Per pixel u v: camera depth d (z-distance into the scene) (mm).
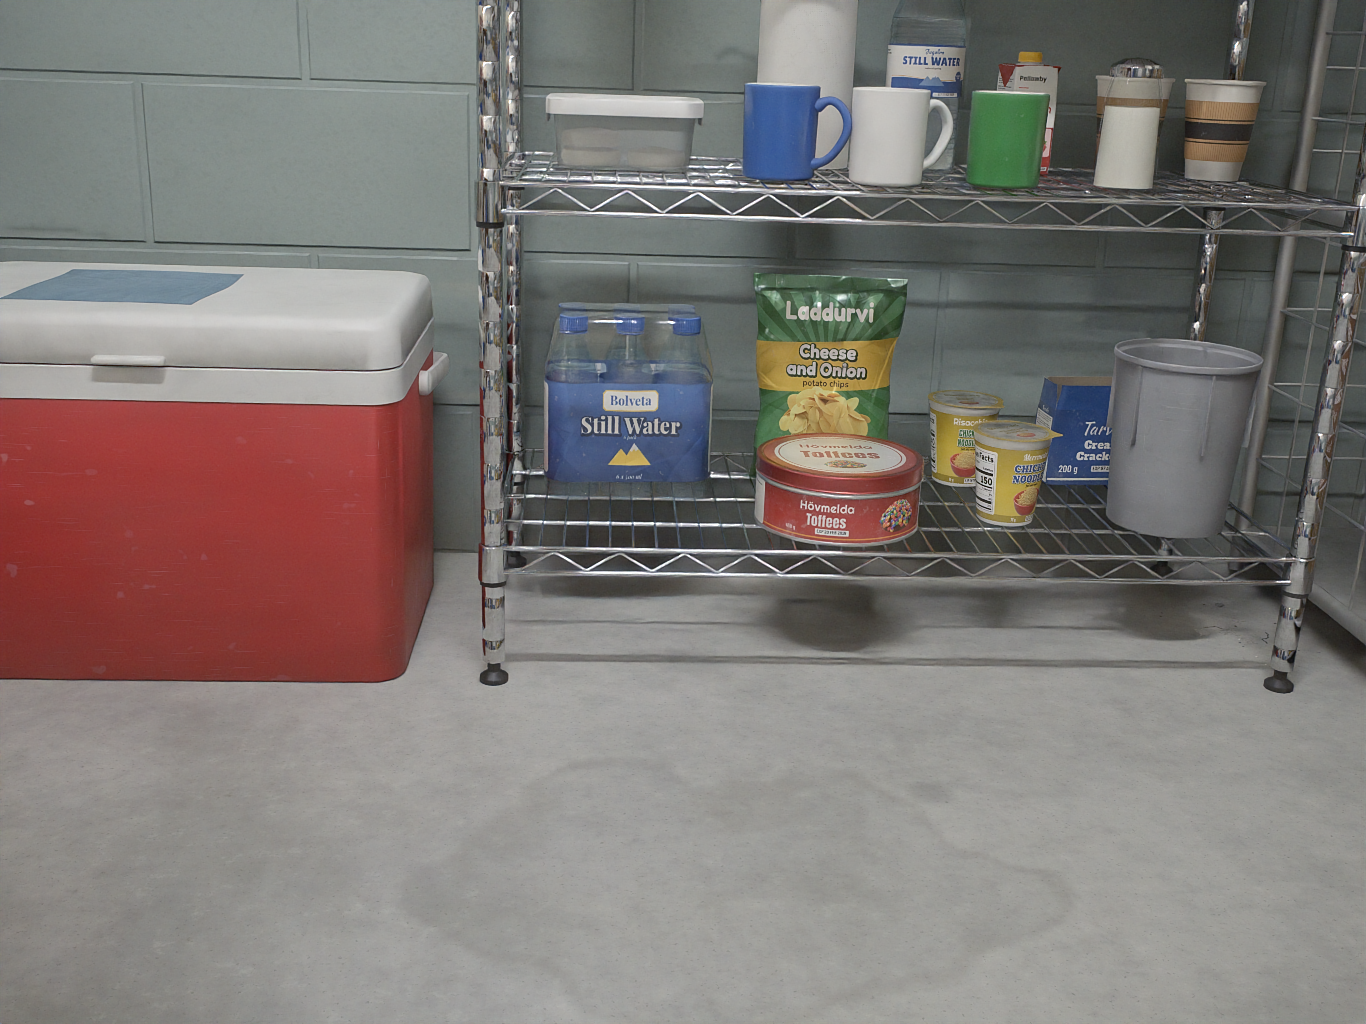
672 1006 1061
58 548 1497
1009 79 1662
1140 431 1606
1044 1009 1073
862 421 1730
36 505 1480
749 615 1787
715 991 1080
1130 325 1908
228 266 1728
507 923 1153
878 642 1720
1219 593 1915
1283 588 1593
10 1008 1034
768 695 1571
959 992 1089
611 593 1842
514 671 1608
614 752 1434
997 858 1270
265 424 1464
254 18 1737
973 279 1879
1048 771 1427
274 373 1446
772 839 1288
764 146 1484
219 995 1056
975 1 1771
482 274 1435
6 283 1569
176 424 1459
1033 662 1679
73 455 1465
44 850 1232
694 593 1852
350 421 1467
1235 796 1391
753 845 1277
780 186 1517
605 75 1778
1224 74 1776
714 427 1925
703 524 1631
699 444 1675
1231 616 1838
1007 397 1931
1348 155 1852
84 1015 1030
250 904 1166
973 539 1993
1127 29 1790
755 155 1492
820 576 1554
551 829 1292
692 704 1543
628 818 1314
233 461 1475
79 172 1783
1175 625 1803
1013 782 1403
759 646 1697
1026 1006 1075
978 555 1556
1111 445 1669
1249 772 1439
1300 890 1238
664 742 1458
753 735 1479
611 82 1781
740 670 1630
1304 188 1813
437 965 1099
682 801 1347
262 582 1520
